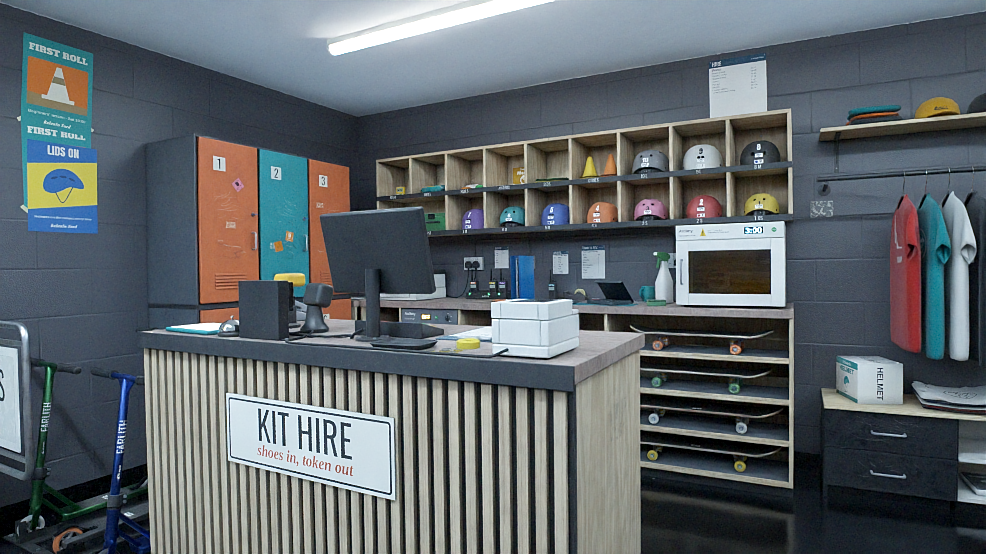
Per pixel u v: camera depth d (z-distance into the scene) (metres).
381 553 1.390
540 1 2.392
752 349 2.960
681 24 2.808
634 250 3.449
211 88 3.338
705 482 2.843
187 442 1.754
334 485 1.453
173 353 1.791
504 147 3.530
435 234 3.741
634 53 3.199
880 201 2.845
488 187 3.548
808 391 3.013
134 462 2.924
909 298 2.367
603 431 1.341
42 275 2.564
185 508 1.773
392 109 4.288
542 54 3.202
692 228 2.833
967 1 2.532
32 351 2.525
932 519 2.382
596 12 2.668
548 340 1.206
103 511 2.568
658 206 3.141
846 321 2.925
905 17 2.713
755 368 3.126
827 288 2.965
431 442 1.331
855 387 2.650
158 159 2.931
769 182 3.078
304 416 1.500
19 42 2.479
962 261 2.258
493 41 3.006
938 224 2.279
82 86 2.712
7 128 2.442
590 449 1.257
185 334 1.767
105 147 2.811
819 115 2.968
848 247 2.916
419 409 1.328
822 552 2.141
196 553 1.757
